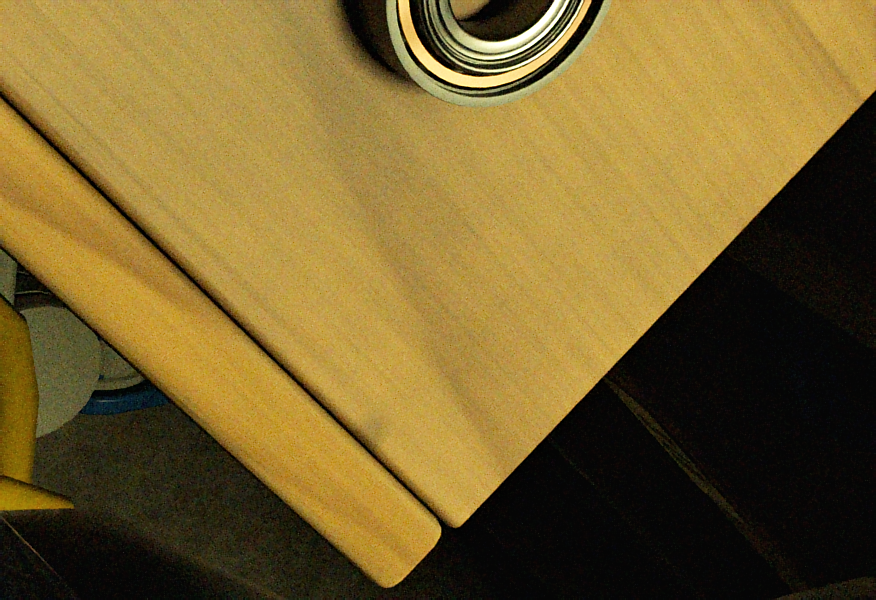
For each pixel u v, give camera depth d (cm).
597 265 29.1
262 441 27.6
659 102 28.5
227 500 146.1
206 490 145.0
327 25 25.7
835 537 76.3
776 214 35.7
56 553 5.4
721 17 28.4
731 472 72.6
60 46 24.2
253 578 149.8
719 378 70.6
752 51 28.9
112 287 25.7
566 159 28.1
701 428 71.1
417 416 28.6
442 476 29.2
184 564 5.4
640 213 29.1
